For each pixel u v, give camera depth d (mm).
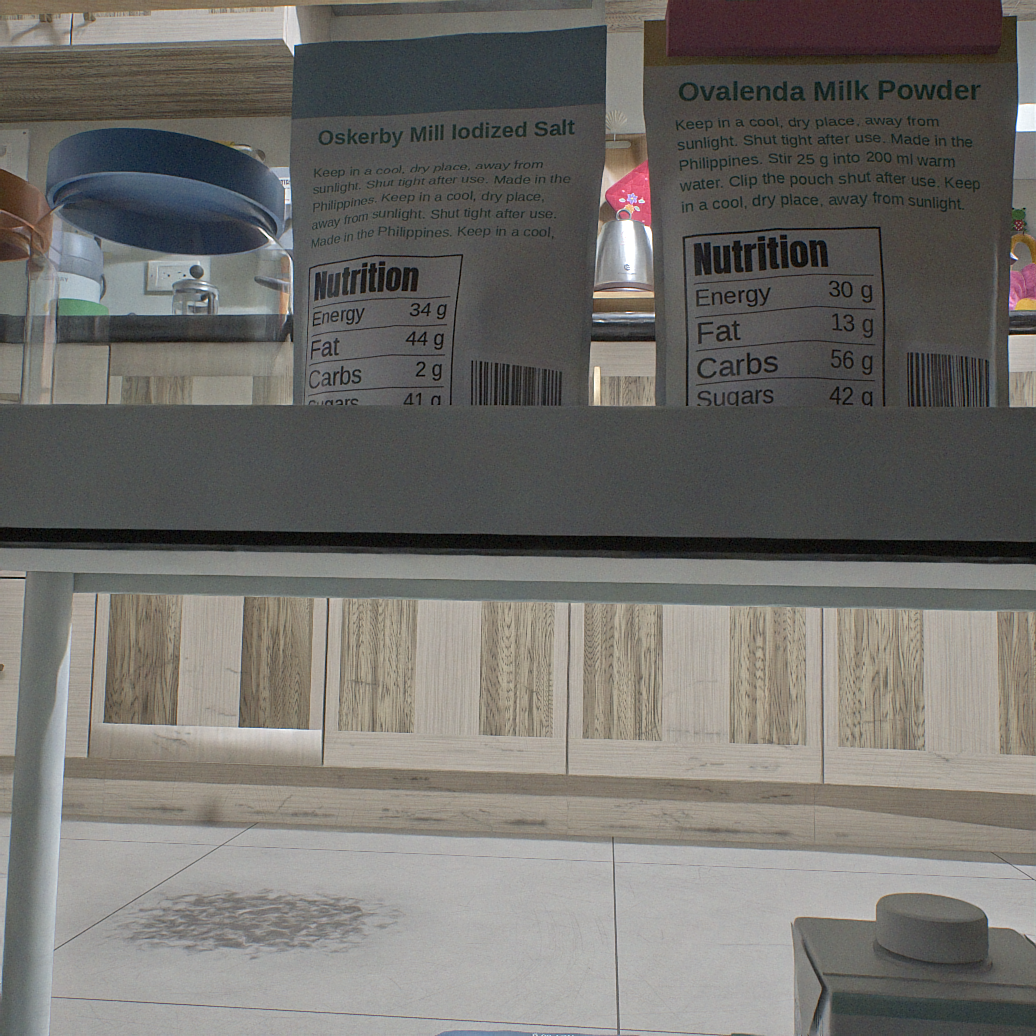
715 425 275
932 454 270
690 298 332
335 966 1057
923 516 269
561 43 346
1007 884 1430
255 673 1687
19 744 579
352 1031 900
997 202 336
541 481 278
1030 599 554
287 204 2277
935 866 1523
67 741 1706
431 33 2360
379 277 328
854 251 322
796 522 271
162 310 2361
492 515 279
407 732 1657
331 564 371
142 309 2365
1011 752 1544
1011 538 266
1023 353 1589
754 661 1619
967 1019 278
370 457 283
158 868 1425
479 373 314
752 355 319
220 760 1680
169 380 1743
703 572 378
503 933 1175
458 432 281
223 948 1104
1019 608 554
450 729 1652
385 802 1713
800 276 321
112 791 1755
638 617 1640
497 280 322
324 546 282
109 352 1761
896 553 268
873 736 1585
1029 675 1548
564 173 339
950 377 317
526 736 1640
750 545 272
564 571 398
